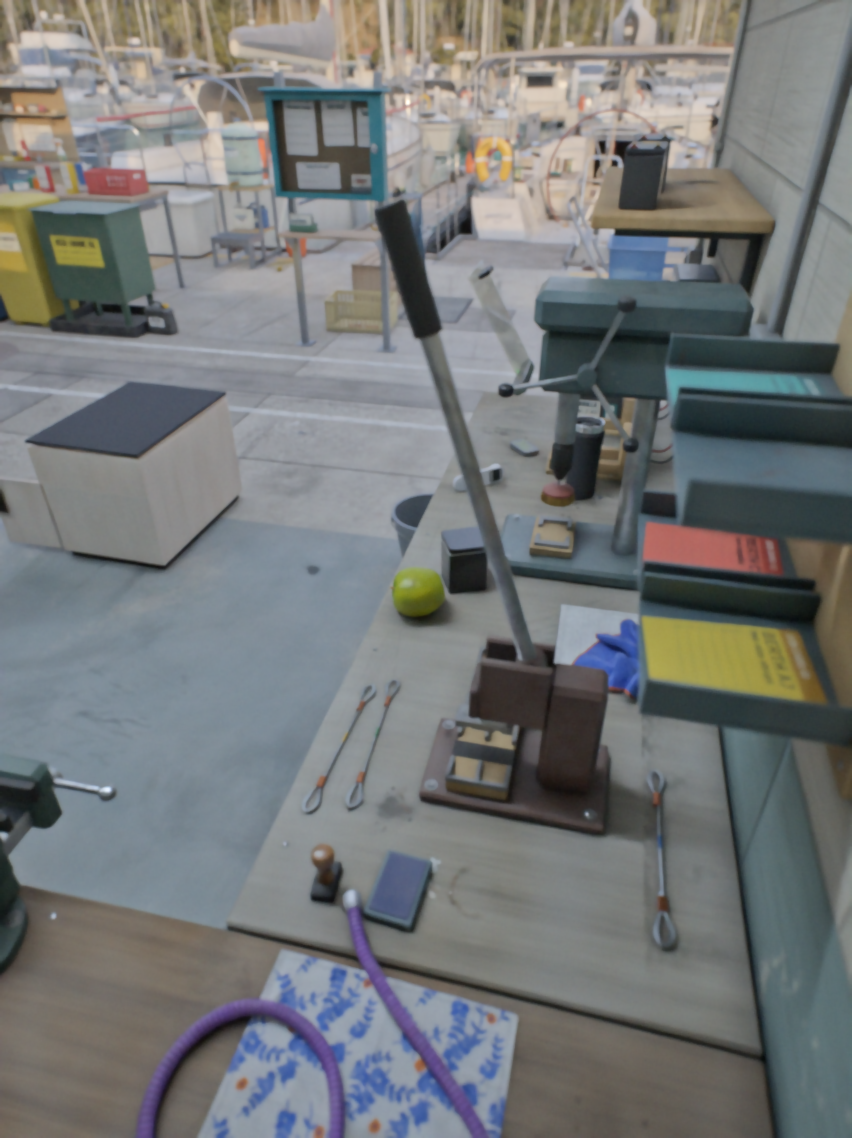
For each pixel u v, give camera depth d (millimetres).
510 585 860
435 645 1284
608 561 1448
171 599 2924
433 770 1032
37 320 6031
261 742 2295
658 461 1783
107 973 820
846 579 666
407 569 1326
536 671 895
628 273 5687
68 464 2884
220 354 5500
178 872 1925
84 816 2071
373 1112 708
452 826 975
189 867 1936
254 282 7403
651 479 1813
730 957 833
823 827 679
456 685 1200
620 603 1387
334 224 10559
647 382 1245
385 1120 703
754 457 619
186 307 6601
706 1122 706
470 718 993
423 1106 712
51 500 3014
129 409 3141
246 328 6065
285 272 7780
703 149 14007
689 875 917
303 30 12626
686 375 780
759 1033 771
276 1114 708
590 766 961
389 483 3761
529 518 1590
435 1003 789
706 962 828
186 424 3082
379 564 3133
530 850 945
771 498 511
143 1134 684
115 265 5600
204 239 8349
